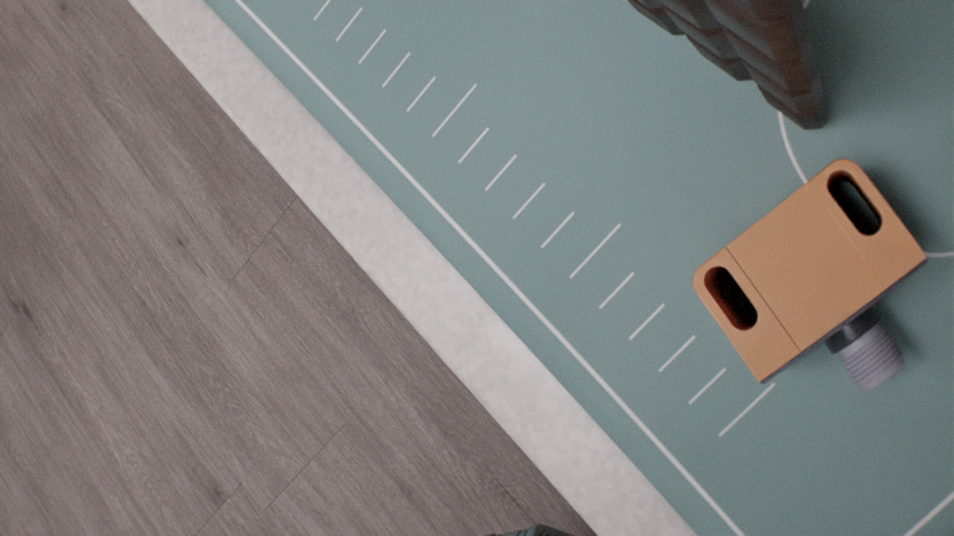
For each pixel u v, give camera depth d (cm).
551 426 21.4
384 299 110.6
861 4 17.6
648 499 20.2
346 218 24.1
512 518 102.8
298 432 117.0
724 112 19.2
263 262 119.4
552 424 21.4
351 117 23.8
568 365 21.0
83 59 136.4
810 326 16.0
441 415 107.1
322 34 24.2
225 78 26.1
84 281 136.3
